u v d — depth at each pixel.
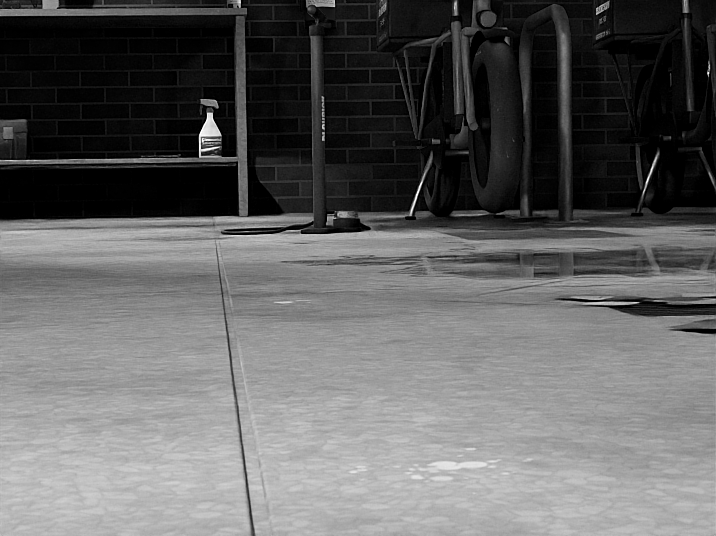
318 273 2.828
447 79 6.258
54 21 7.351
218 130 7.587
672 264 2.945
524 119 6.288
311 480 0.888
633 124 6.727
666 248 3.579
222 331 1.770
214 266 3.109
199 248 3.943
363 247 3.862
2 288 2.550
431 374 1.357
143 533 0.761
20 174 7.724
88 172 7.750
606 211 7.251
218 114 7.789
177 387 1.296
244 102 7.218
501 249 3.649
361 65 7.836
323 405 1.181
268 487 0.870
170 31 7.750
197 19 7.355
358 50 7.831
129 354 1.549
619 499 0.824
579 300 2.133
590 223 5.499
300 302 2.170
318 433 1.051
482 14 5.499
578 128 7.941
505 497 0.833
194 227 5.718
